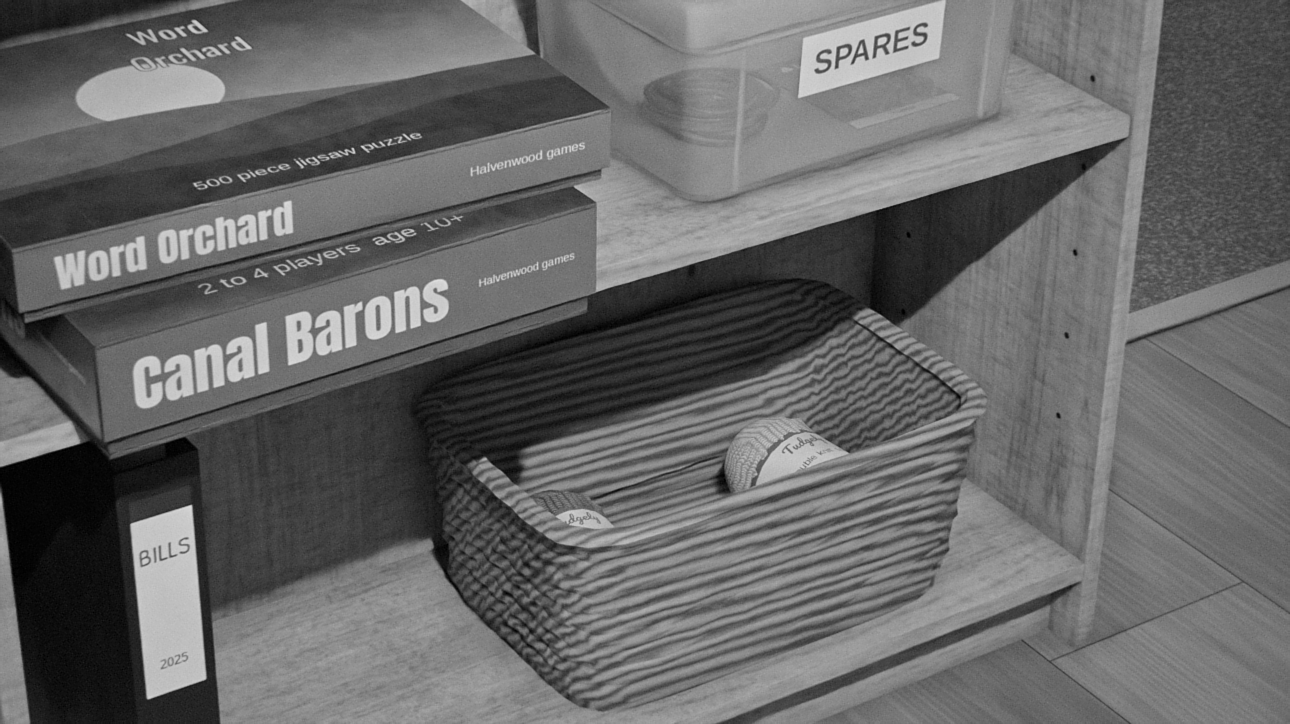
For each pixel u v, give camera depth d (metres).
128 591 1.499
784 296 1.983
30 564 1.654
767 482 1.747
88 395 1.378
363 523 1.900
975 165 1.710
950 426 1.815
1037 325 1.914
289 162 1.432
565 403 1.919
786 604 1.811
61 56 1.548
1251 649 1.980
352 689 1.799
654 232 1.617
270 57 1.550
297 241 1.428
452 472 1.806
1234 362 2.344
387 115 1.484
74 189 1.401
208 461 1.804
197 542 1.511
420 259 1.443
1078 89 1.805
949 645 1.944
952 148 1.723
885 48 1.668
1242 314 2.419
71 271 1.366
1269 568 2.071
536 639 1.790
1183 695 1.931
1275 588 2.048
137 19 1.635
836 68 1.651
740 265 1.992
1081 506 1.926
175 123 1.472
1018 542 1.962
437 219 1.473
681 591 1.750
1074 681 1.944
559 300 1.510
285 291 1.402
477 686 1.804
